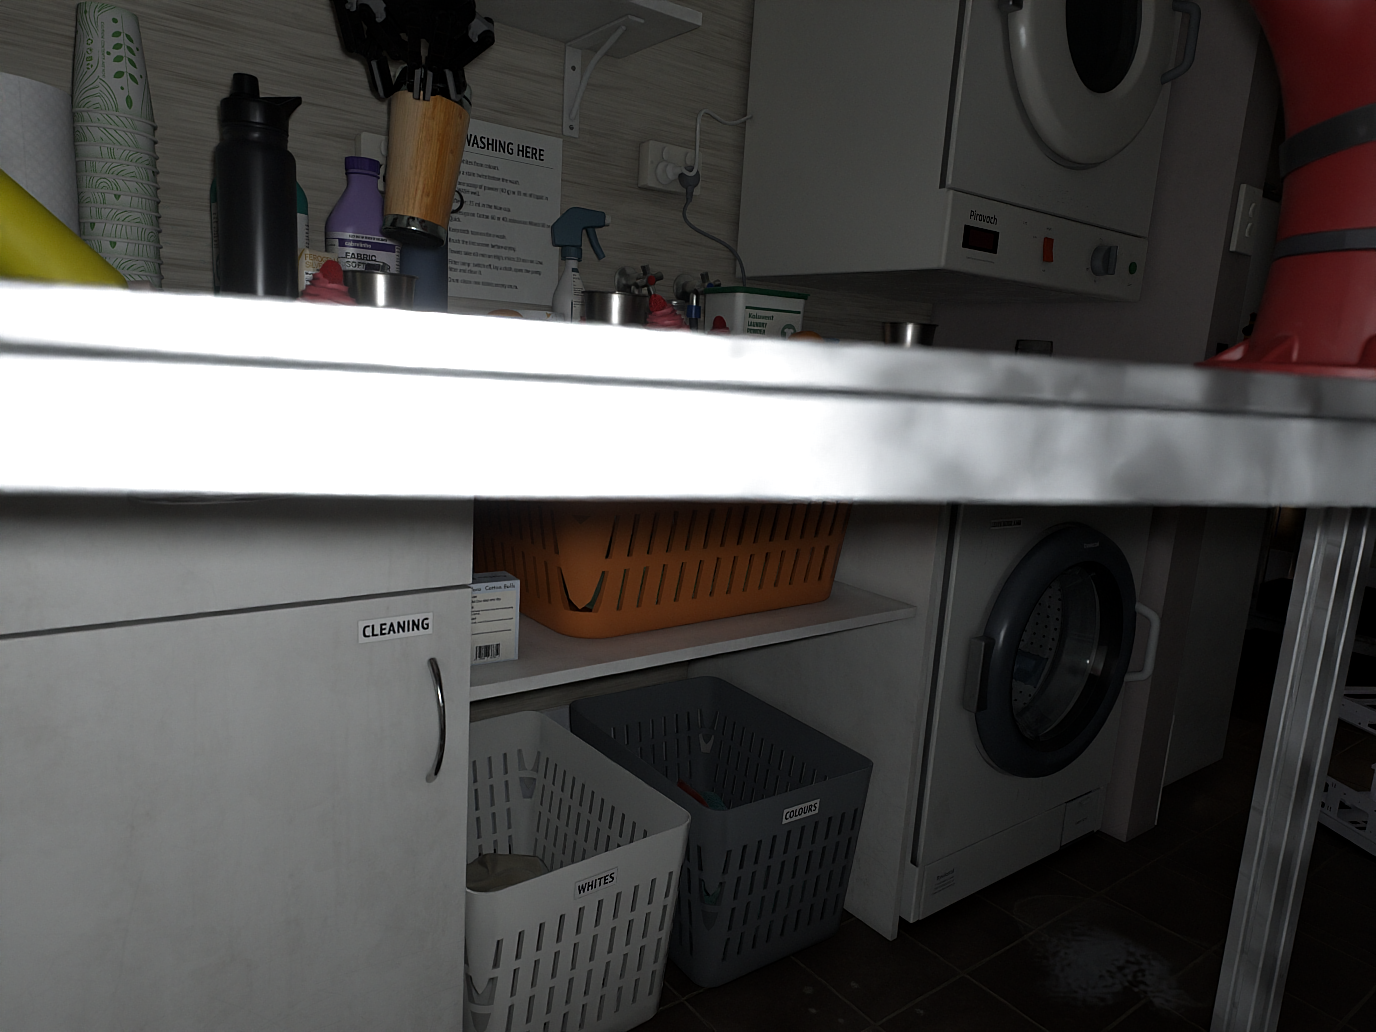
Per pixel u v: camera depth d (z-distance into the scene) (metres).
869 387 0.305
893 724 1.440
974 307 2.045
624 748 1.432
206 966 0.798
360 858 0.866
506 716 1.528
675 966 1.380
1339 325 0.560
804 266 1.600
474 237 1.438
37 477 0.237
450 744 0.902
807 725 1.565
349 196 1.202
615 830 1.374
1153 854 1.802
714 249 1.727
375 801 0.865
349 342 0.252
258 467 0.253
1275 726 0.875
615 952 1.184
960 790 1.506
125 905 0.749
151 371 0.240
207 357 0.507
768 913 1.361
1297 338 0.580
